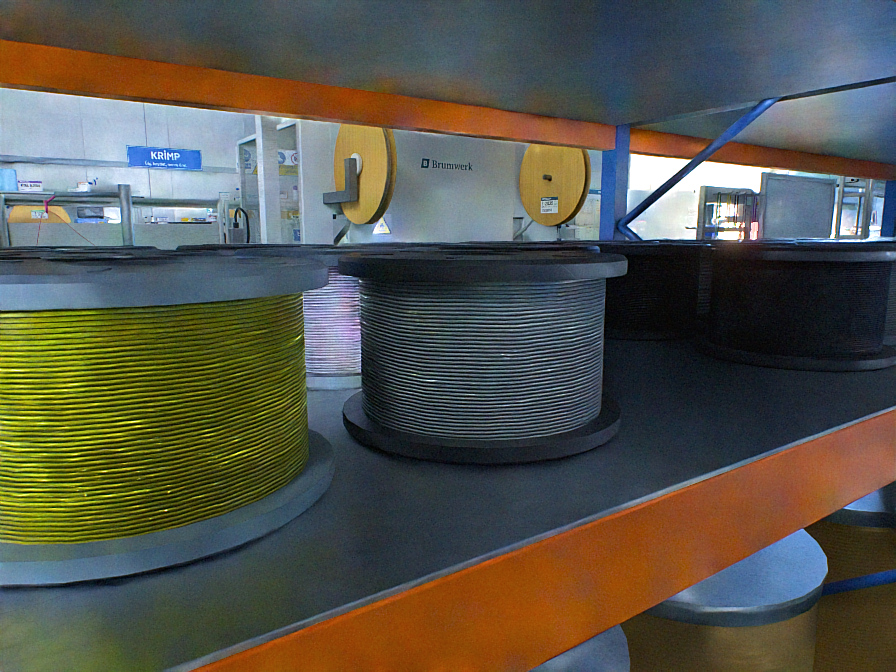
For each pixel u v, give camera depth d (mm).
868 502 1135
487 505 318
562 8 622
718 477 363
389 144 2170
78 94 785
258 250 557
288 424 313
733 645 834
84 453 250
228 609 230
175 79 824
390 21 659
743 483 379
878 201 19864
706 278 948
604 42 733
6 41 720
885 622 1136
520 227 3796
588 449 390
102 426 250
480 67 842
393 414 402
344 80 913
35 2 603
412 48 755
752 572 902
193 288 246
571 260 364
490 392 376
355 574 253
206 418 270
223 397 274
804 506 429
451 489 337
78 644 211
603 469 366
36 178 7579
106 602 234
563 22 663
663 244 807
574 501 322
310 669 225
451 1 603
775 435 426
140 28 680
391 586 245
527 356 376
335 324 554
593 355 410
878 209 19885
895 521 1101
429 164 2719
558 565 294
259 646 214
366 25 672
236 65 830
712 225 14110
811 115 1191
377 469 366
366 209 2275
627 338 805
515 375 376
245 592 241
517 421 381
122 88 791
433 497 327
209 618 225
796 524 426
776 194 4986
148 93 809
